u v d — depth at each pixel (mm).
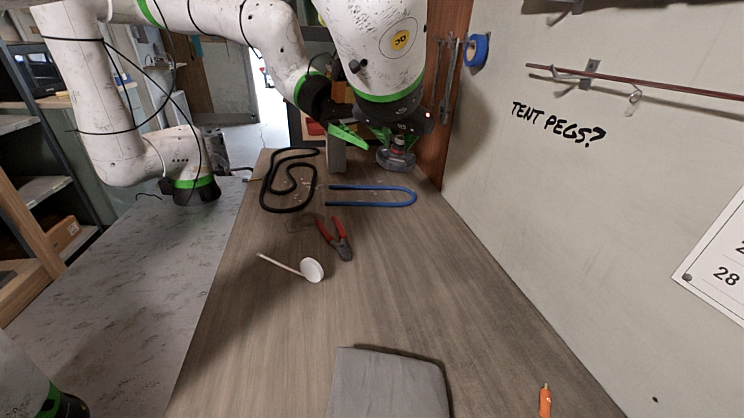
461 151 773
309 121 1438
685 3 300
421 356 442
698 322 308
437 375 393
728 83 273
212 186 1061
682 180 313
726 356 288
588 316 435
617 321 393
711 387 301
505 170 601
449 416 359
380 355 402
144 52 3524
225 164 1954
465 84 730
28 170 1787
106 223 2049
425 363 404
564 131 453
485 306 530
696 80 296
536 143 513
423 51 335
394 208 814
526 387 409
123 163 799
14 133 1679
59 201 1913
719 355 293
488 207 670
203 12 666
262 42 639
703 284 299
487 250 671
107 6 682
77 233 1887
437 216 788
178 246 840
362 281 569
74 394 498
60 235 1757
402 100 382
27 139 1706
